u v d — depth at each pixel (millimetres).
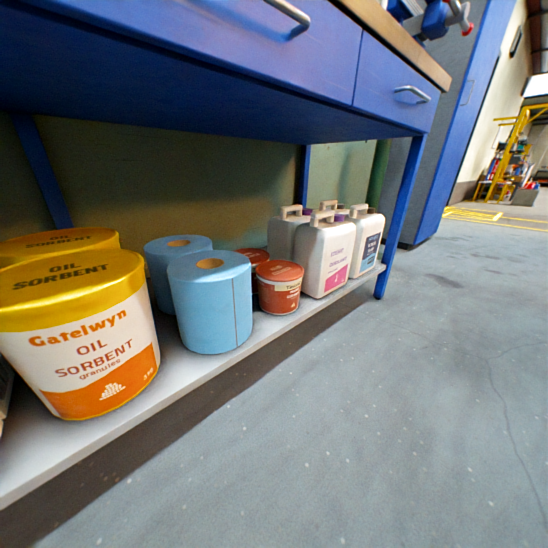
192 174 902
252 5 279
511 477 480
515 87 4623
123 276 349
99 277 349
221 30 265
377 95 513
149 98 409
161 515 421
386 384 684
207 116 547
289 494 450
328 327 927
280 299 640
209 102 430
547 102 6188
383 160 1370
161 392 437
